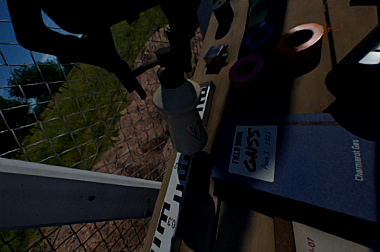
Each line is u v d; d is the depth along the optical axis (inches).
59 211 12.22
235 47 14.69
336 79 6.59
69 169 15.04
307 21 10.82
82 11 2.91
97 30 3.37
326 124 6.65
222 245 8.04
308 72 9.18
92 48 3.89
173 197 10.29
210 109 13.12
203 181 10.45
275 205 7.37
